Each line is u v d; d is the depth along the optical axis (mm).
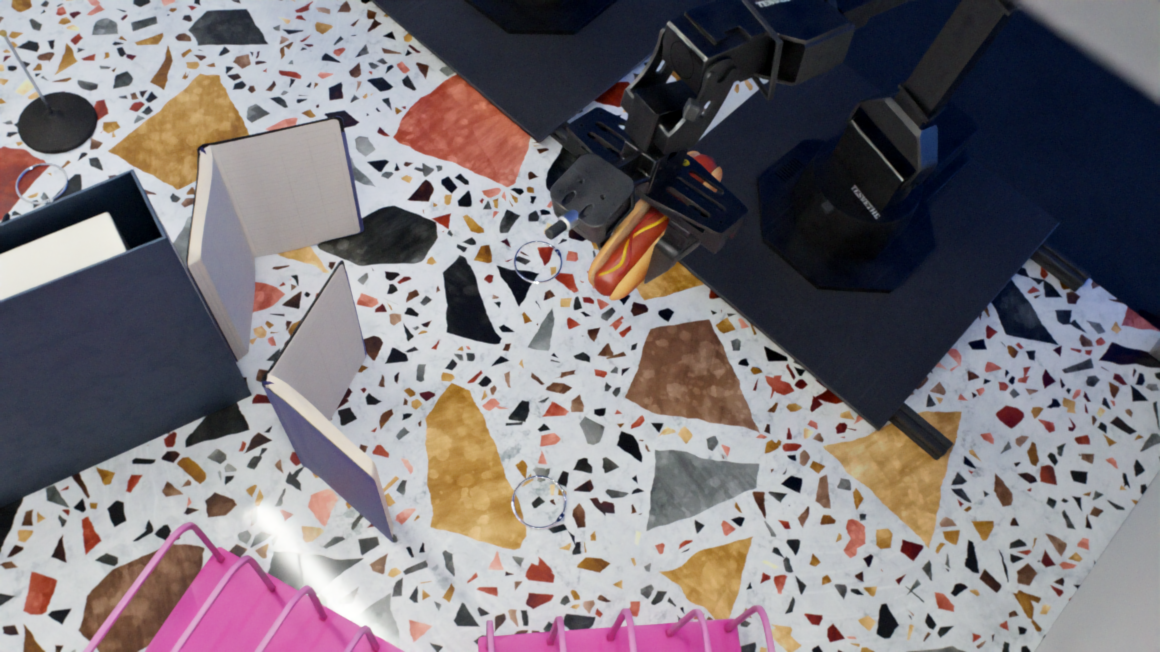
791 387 1080
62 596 919
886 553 1004
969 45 892
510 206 1154
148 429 970
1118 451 1078
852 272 1111
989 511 1034
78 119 1143
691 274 1134
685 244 744
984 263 1143
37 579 924
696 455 1035
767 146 1193
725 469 1031
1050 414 1092
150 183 1127
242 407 1016
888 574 995
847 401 1049
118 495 965
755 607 838
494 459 1014
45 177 1119
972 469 1054
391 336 1067
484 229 1137
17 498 951
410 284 1097
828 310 1097
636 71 1263
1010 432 1078
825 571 991
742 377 1080
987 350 1122
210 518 963
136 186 779
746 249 1124
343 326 933
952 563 1006
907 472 1046
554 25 1239
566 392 1054
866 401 1050
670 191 759
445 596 948
